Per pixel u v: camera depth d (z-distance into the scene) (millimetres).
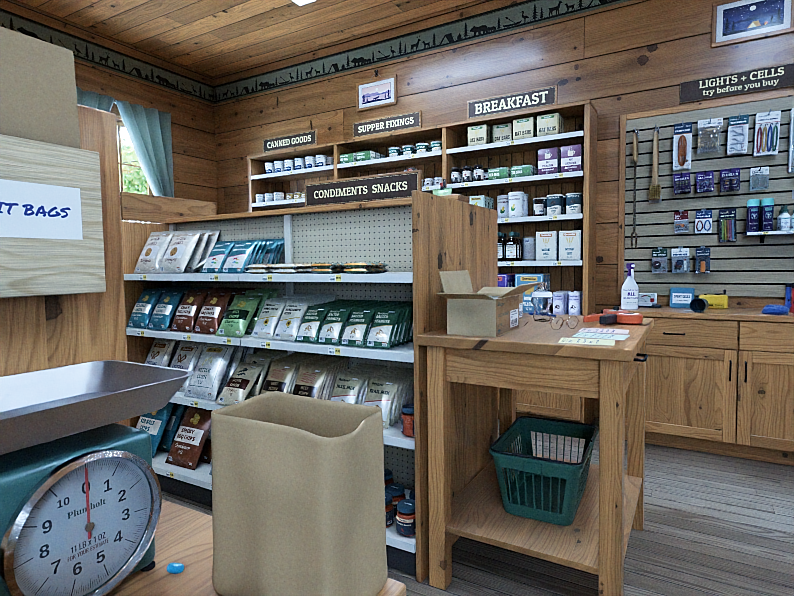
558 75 3543
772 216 2853
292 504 518
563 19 3506
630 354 1348
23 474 511
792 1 2876
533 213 3537
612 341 1476
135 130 4412
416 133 3843
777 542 1975
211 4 3810
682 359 2870
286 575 528
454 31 3907
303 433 514
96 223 722
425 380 1740
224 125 5217
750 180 2985
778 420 2667
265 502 534
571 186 3532
